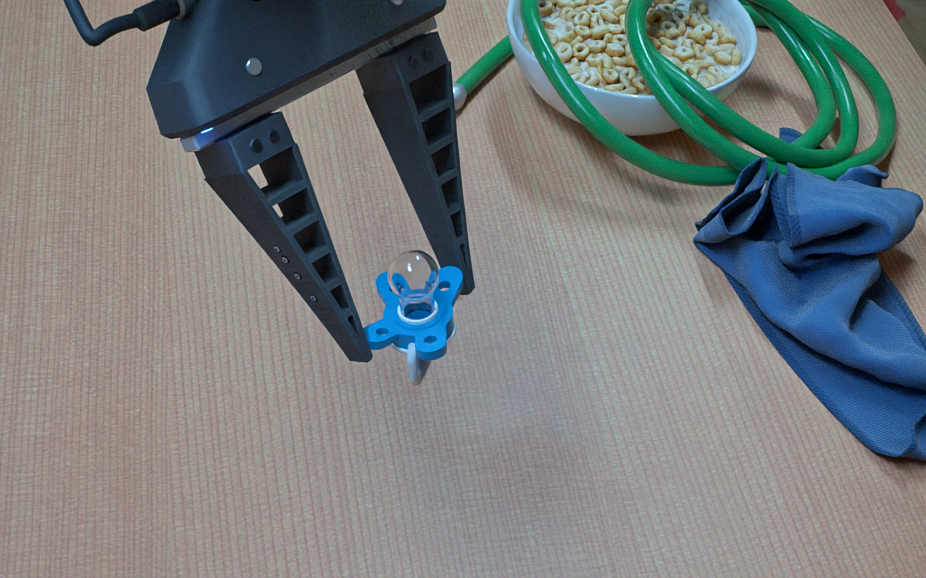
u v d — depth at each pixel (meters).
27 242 0.826
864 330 0.800
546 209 0.874
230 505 0.714
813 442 0.767
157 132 0.898
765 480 0.747
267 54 0.474
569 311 0.818
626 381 0.786
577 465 0.745
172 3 0.464
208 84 0.462
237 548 0.697
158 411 0.750
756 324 0.822
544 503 0.728
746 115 0.951
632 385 0.784
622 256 0.851
